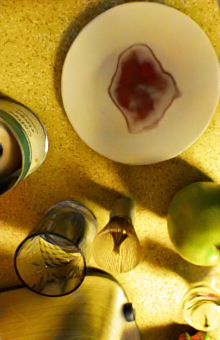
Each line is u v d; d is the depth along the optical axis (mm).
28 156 355
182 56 362
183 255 351
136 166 414
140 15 348
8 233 466
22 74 397
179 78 371
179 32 350
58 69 390
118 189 426
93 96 388
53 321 382
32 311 411
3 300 455
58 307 403
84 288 428
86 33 357
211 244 332
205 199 340
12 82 401
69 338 353
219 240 327
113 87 383
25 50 388
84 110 388
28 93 403
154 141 391
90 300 406
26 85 400
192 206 340
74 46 361
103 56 373
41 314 400
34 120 394
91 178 426
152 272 457
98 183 427
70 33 377
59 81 394
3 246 473
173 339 486
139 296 471
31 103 406
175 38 354
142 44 365
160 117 386
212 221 326
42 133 402
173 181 414
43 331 371
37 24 378
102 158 416
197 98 369
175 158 405
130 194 426
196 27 341
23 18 378
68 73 372
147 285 464
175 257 446
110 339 367
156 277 459
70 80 375
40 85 398
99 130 394
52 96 400
